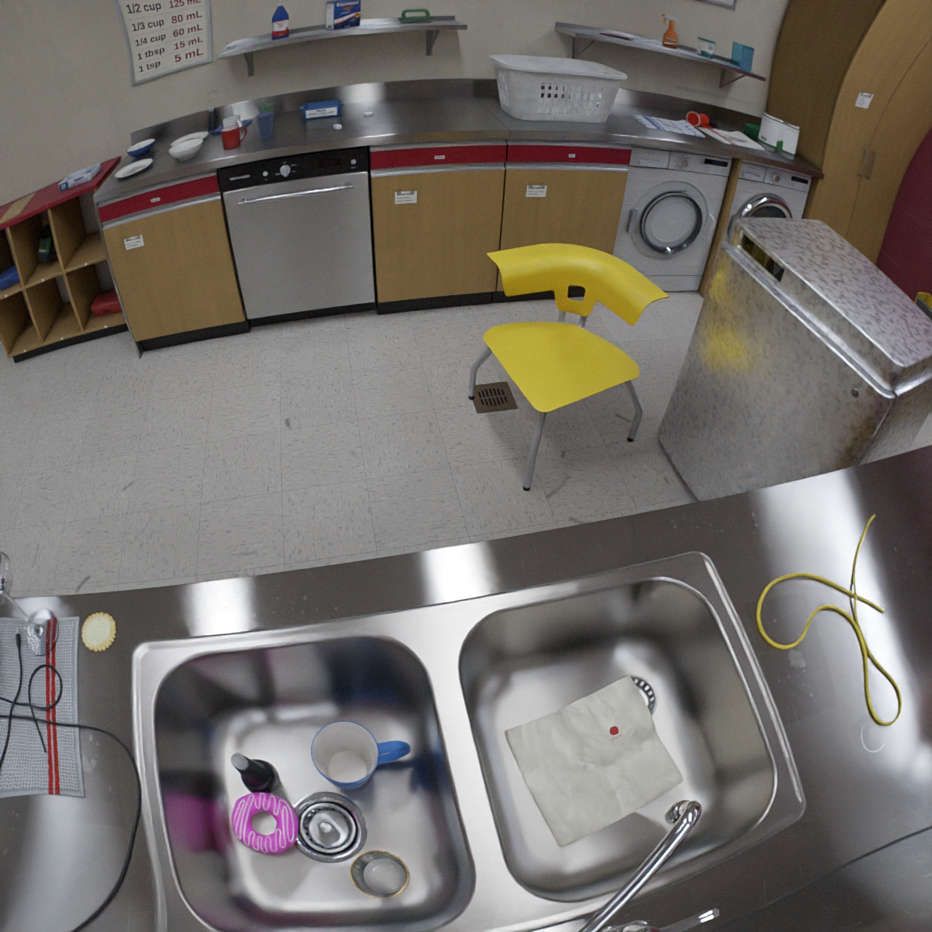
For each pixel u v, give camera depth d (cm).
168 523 192.9
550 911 49.6
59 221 211.4
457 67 239.7
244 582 77.8
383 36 219.0
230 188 205.9
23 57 171.8
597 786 76.6
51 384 242.7
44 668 64.4
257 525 194.2
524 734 82.0
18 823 48.7
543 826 73.1
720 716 73.6
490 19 220.0
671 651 87.0
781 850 51.1
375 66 231.4
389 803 75.1
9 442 216.3
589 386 187.3
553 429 228.0
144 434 221.0
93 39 173.3
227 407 232.0
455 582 79.2
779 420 153.9
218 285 237.4
